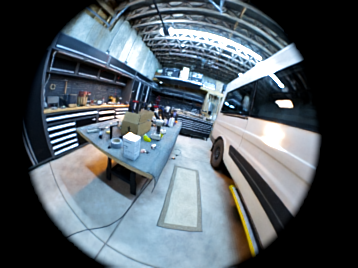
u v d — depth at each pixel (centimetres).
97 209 46.8
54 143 54.8
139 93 327.0
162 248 30.7
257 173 55.1
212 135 280.3
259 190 41.5
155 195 103.8
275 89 95.4
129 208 69.4
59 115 61.3
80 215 26.8
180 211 82.9
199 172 180.5
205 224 62.0
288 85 50.9
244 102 242.2
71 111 86.5
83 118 121.5
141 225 52.9
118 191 87.5
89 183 71.9
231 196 108.5
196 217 73.7
